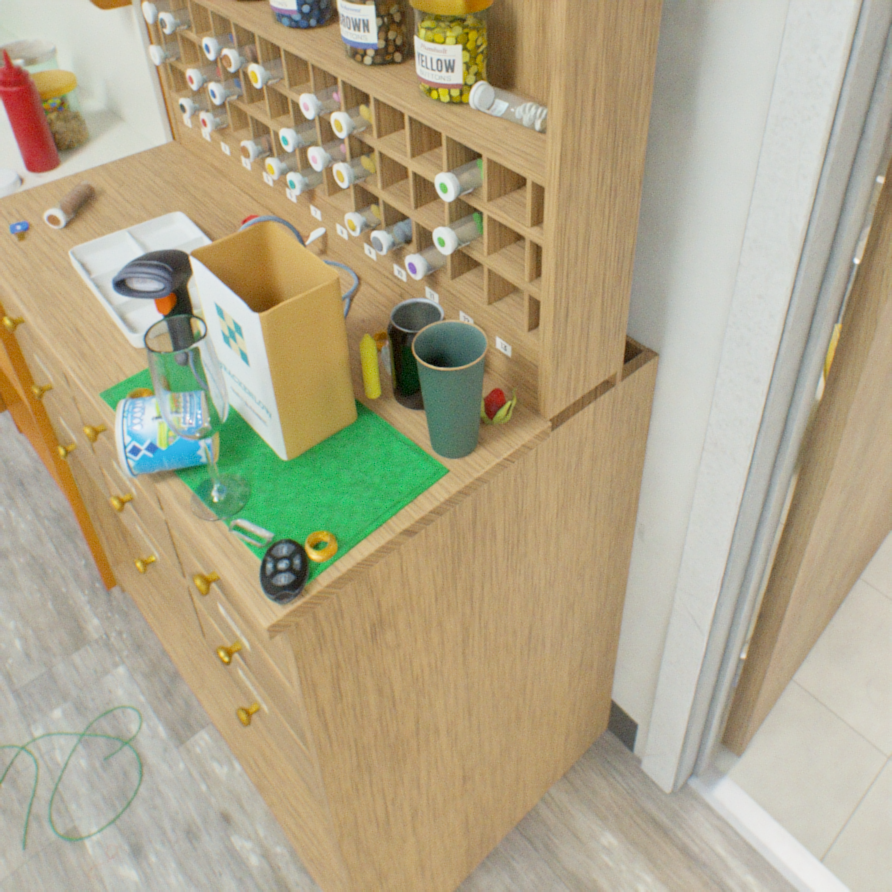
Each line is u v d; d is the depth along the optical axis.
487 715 1.197
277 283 0.975
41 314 1.108
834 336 2.052
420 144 0.971
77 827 1.472
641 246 1.045
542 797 1.518
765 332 0.937
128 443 0.846
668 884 1.414
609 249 0.903
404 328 0.976
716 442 1.066
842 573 1.628
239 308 0.826
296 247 0.902
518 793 1.424
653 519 1.250
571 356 0.941
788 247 0.871
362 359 0.959
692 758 1.501
